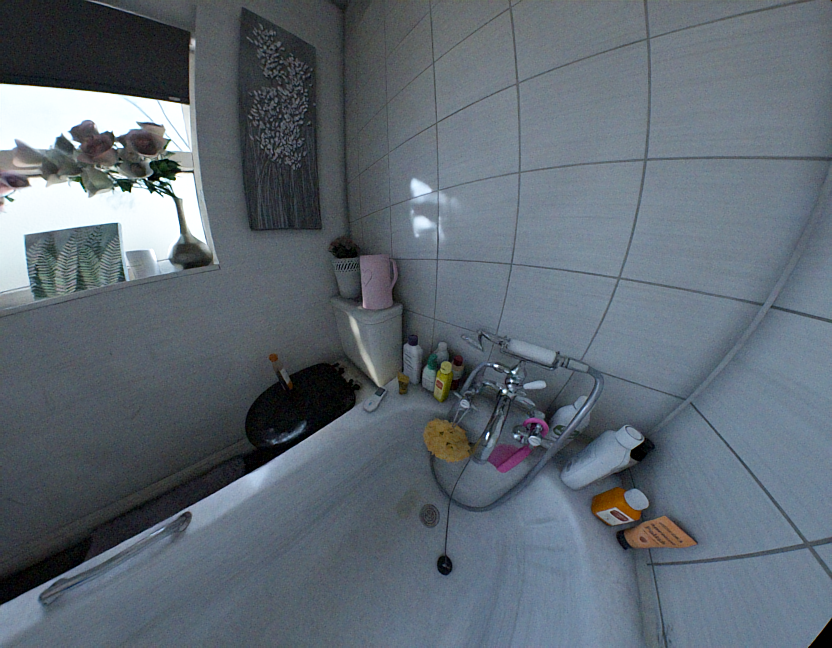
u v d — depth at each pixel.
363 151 0.487
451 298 0.436
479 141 0.241
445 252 0.405
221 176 0.309
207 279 0.369
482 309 0.377
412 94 0.278
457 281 0.406
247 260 0.453
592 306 0.201
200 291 0.360
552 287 0.248
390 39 0.220
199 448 0.372
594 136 0.117
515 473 0.244
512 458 0.246
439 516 0.324
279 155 0.388
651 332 0.134
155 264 0.273
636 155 0.090
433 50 0.187
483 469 0.311
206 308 0.382
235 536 0.126
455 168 0.302
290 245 0.554
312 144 0.446
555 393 0.279
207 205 0.311
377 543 0.260
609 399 0.192
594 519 0.104
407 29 0.181
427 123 0.294
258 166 0.358
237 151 0.311
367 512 0.340
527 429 0.271
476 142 0.246
